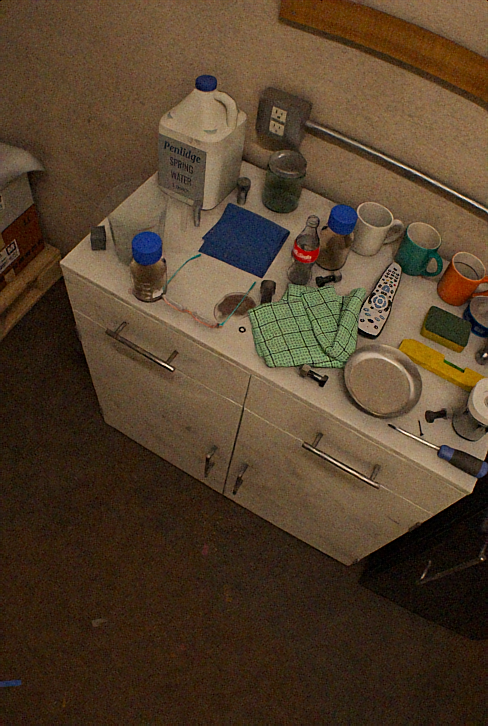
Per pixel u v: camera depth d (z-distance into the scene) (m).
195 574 1.668
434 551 1.154
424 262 1.119
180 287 1.087
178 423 1.438
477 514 1.011
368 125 1.051
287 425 1.111
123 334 1.193
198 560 1.691
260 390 1.057
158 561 1.676
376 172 1.137
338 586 1.688
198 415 1.321
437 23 0.773
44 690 1.418
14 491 1.731
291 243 1.174
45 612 1.550
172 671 1.507
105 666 1.490
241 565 1.696
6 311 2.043
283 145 1.211
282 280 1.121
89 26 1.161
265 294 1.072
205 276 1.107
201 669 1.520
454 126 0.942
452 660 1.577
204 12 0.999
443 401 1.019
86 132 1.517
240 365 1.023
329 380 1.017
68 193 1.823
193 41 1.082
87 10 1.112
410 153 1.051
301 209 1.229
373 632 1.619
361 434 0.983
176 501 1.779
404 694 1.514
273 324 1.045
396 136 1.036
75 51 1.258
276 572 1.695
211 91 0.994
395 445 0.965
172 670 1.509
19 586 1.579
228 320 1.060
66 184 1.786
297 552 1.733
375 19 0.820
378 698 1.505
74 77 1.346
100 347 1.323
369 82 0.966
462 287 1.076
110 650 1.518
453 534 1.080
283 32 0.962
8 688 1.396
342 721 1.460
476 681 1.535
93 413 1.900
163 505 1.768
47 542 1.663
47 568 1.621
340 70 0.976
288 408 1.053
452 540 1.070
